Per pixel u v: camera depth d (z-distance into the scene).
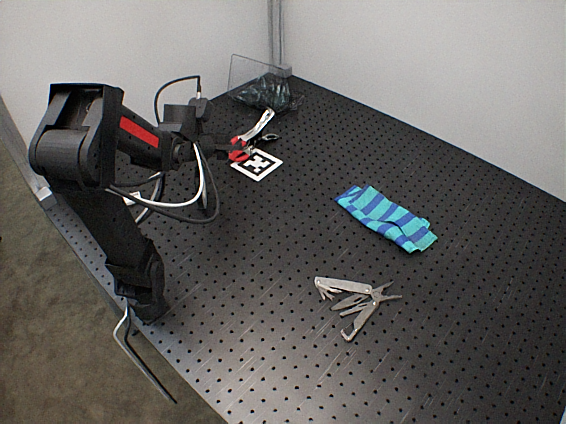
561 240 0.802
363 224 0.828
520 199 0.899
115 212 0.484
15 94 0.733
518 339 0.635
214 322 0.666
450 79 0.947
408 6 0.907
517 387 0.571
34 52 0.720
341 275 0.741
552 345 0.623
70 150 0.383
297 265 0.757
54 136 0.391
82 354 1.345
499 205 0.882
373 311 0.680
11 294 1.512
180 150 0.650
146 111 1.040
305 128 1.092
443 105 1.005
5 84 0.705
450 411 0.551
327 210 0.864
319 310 0.686
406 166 0.979
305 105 1.183
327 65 1.204
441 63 0.939
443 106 1.007
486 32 0.811
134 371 1.313
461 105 0.967
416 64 0.991
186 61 1.056
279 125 1.102
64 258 1.667
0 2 0.619
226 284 0.723
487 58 0.846
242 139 0.957
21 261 1.643
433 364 0.611
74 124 0.430
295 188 0.913
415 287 0.720
